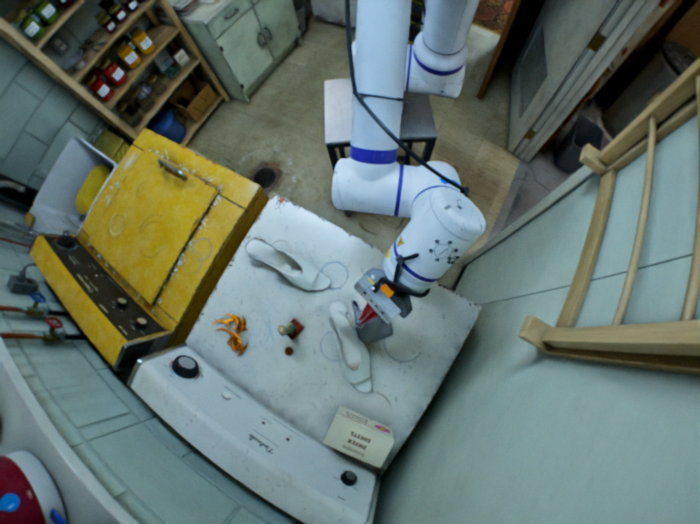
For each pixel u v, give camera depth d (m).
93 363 0.722
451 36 0.572
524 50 1.615
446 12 0.496
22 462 0.212
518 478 0.312
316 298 0.788
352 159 0.510
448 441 0.594
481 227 0.407
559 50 1.056
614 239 0.378
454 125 1.861
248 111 2.042
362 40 0.385
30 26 0.679
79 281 0.717
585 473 0.217
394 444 0.693
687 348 0.149
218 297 0.814
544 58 1.270
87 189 1.313
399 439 0.695
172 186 0.891
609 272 0.361
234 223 0.855
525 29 1.828
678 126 0.274
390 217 1.769
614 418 0.225
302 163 1.897
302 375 0.751
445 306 0.753
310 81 2.046
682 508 0.109
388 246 1.735
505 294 0.786
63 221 1.219
